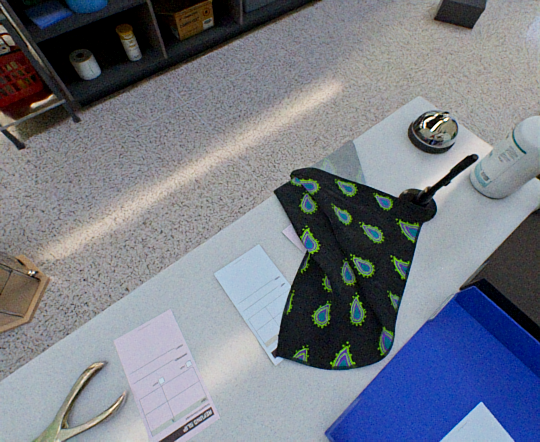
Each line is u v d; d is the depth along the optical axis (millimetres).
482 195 533
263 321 426
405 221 502
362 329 426
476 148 580
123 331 418
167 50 1900
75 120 1760
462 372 403
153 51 1892
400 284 456
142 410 378
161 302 437
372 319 432
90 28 1978
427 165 559
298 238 484
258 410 381
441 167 558
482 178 515
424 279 463
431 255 480
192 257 469
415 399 388
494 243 492
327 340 415
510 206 525
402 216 504
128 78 1802
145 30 1845
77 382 378
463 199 528
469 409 384
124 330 419
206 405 382
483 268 450
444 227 503
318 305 438
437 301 448
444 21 2299
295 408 383
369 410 381
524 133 434
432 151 564
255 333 419
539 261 476
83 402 380
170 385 391
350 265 465
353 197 520
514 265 472
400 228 499
